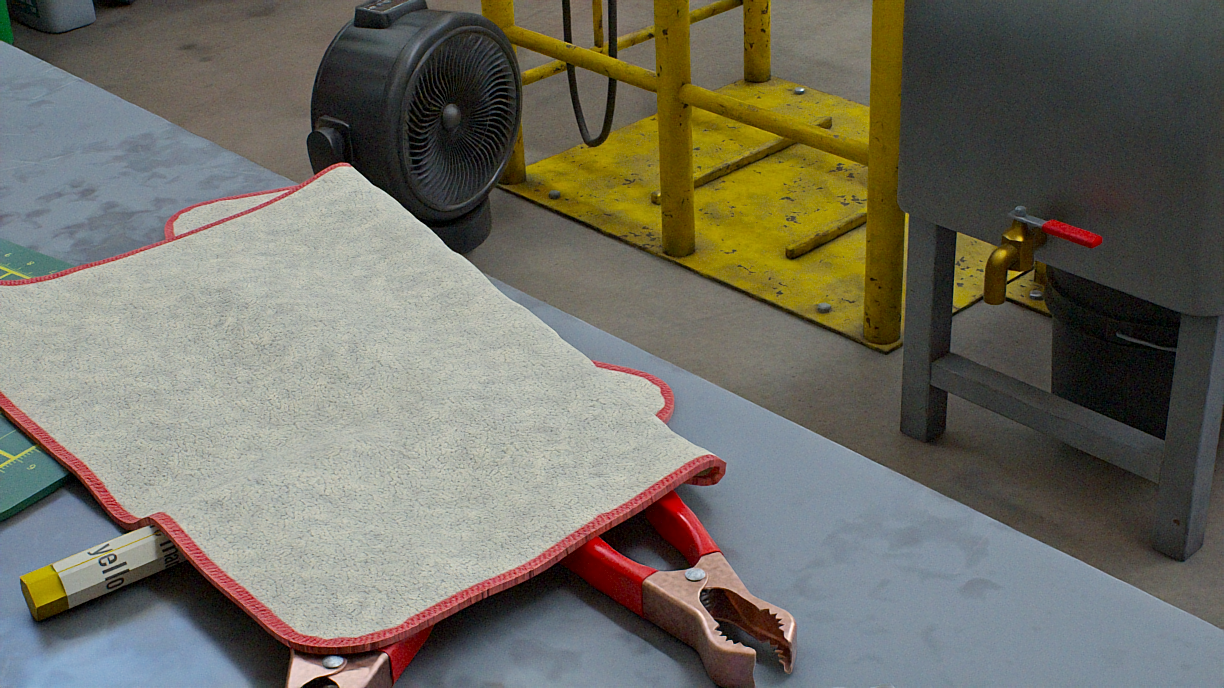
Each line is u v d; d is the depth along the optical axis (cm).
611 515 45.4
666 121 240.6
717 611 44.0
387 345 54.7
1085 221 174.2
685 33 234.7
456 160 249.3
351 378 53.3
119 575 45.5
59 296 59.6
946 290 198.9
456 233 252.8
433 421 50.6
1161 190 166.3
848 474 49.3
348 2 356.8
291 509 46.6
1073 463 202.2
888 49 206.9
